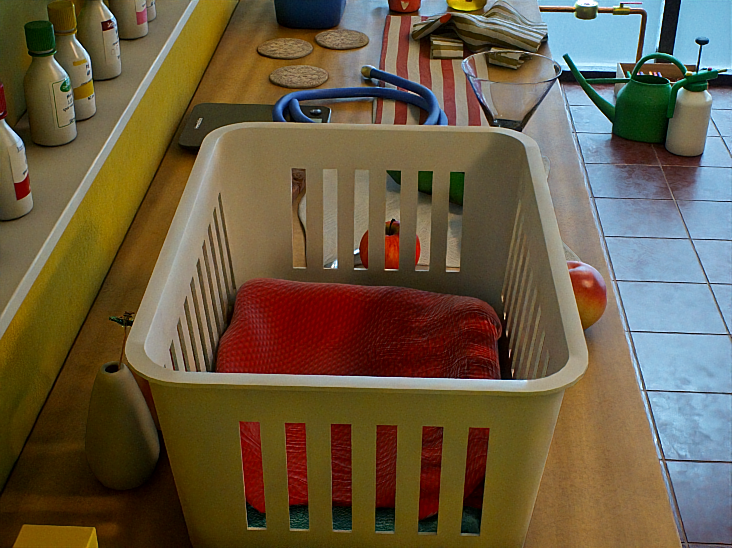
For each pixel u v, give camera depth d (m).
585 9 4.221
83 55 1.042
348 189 1.259
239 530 0.936
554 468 1.085
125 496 1.047
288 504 0.916
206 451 0.884
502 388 0.826
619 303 3.042
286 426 1.081
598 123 4.095
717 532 2.293
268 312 1.201
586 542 1.000
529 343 1.043
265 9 2.298
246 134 1.234
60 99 0.995
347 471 1.034
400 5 2.273
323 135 1.234
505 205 1.245
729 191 3.628
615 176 3.717
